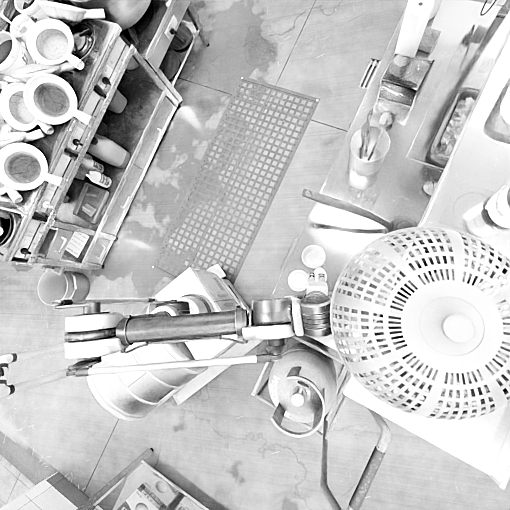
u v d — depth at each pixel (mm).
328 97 2071
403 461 1712
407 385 484
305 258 1121
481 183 589
